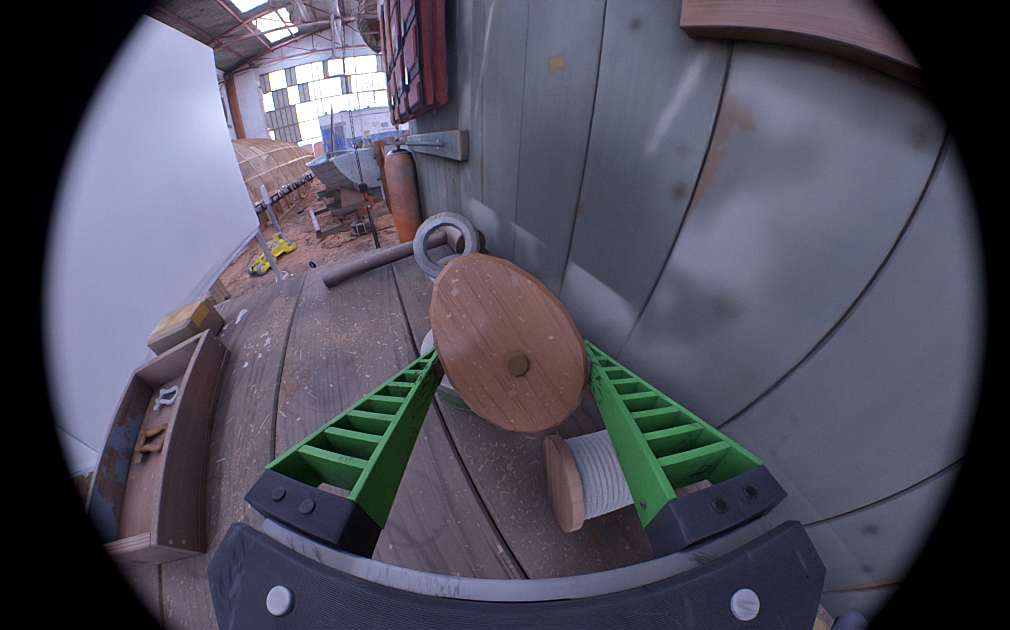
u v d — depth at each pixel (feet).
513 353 0.343
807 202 0.247
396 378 0.318
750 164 0.323
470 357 0.347
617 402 0.260
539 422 0.358
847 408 0.217
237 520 0.259
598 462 0.376
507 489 0.483
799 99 0.171
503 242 1.488
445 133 1.565
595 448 0.405
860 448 0.171
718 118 0.336
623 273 0.764
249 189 7.633
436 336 0.345
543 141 0.856
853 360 0.210
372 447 0.206
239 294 5.160
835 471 0.219
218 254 1.907
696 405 0.626
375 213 9.652
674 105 0.401
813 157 0.203
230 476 0.334
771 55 0.166
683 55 0.312
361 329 0.845
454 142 1.467
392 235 8.226
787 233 0.305
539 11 0.531
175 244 1.111
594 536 0.395
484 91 1.062
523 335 0.348
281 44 11.068
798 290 0.312
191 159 1.186
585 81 0.571
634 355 0.824
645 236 0.641
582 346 0.356
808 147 0.203
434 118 1.908
